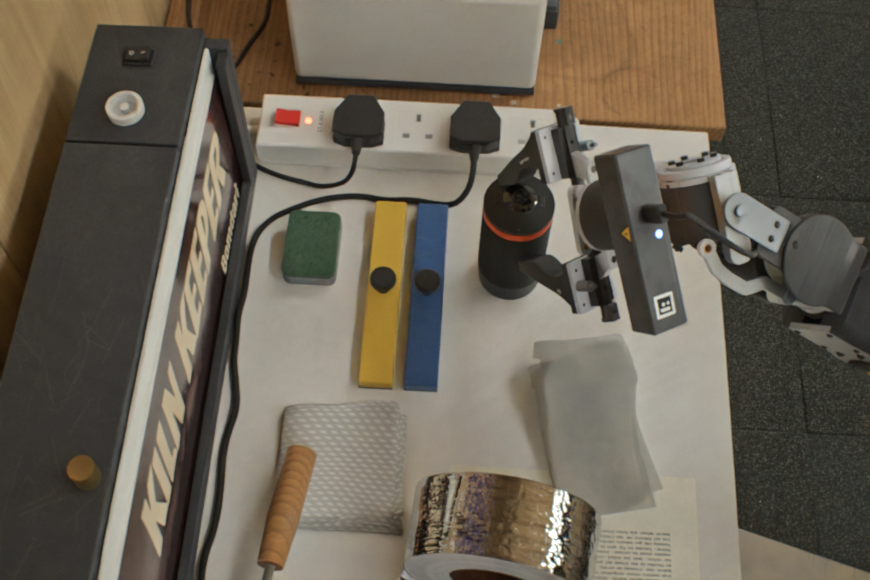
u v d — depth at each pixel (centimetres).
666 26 124.9
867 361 84.0
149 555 79.1
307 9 109.1
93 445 72.5
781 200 215.9
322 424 93.7
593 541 80.5
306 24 111.1
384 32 111.5
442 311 100.6
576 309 88.1
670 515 92.0
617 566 89.9
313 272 100.3
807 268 76.8
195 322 89.9
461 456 94.4
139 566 76.7
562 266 87.8
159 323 80.4
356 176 108.2
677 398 97.3
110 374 75.0
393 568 89.6
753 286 77.3
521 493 77.9
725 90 228.8
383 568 89.6
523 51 112.9
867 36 237.0
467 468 93.8
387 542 90.7
